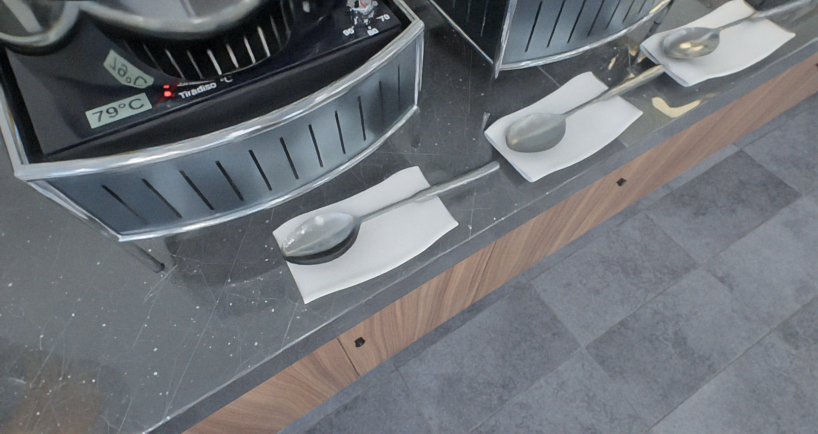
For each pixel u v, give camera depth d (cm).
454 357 138.4
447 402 132.0
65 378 45.5
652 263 156.1
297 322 48.4
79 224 54.1
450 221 52.1
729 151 181.5
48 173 34.3
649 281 152.7
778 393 136.0
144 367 46.0
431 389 133.7
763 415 132.9
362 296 49.9
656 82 67.8
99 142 37.0
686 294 150.6
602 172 64.3
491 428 128.8
